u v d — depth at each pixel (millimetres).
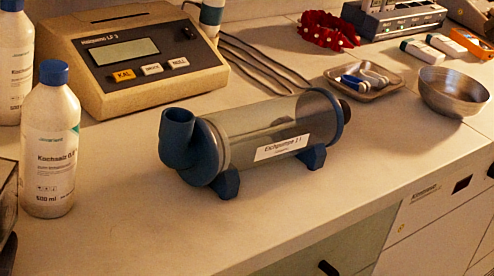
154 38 1106
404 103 1282
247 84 1212
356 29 1539
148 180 907
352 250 1076
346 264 1090
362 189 994
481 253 1702
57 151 747
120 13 1129
